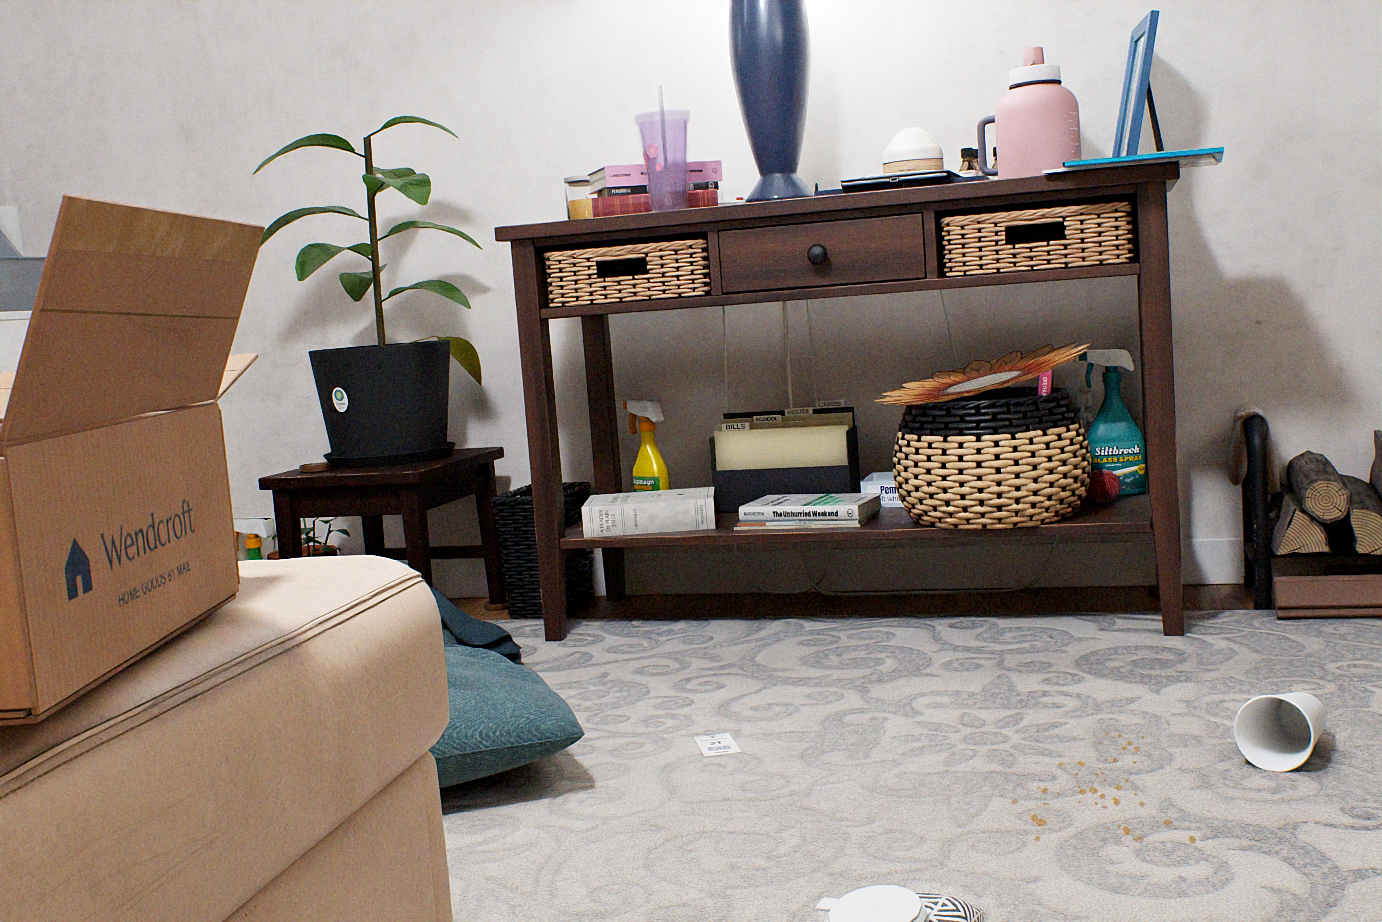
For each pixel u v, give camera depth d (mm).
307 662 961
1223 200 2737
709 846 1643
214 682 867
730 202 2874
